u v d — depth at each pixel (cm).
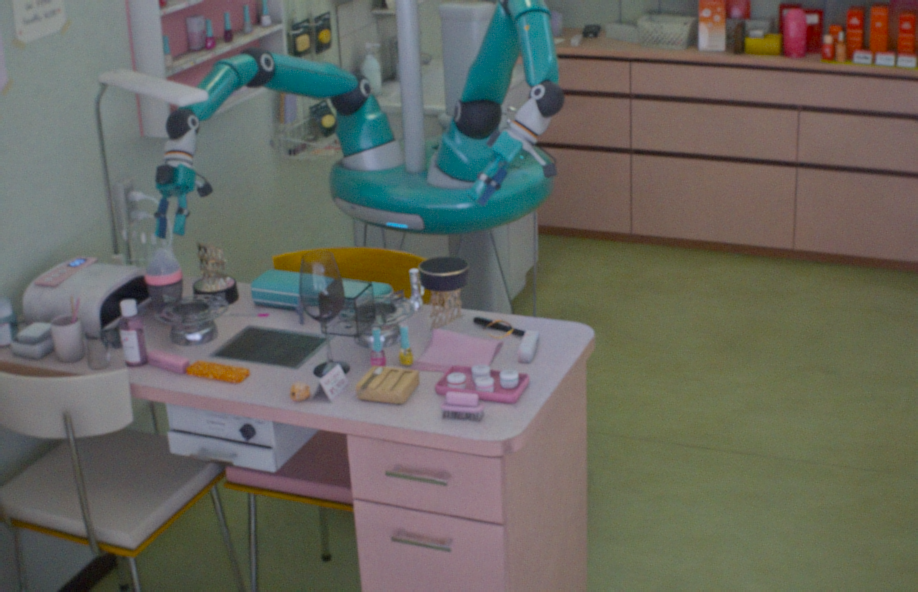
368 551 240.9
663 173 494.4
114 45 300.8
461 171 305.3
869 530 319.9
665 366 411.7
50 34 279.0
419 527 234.3
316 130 396.7
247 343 261.4
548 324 263.0
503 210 308.7
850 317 438.6
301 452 278.6
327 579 313.7
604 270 487.6
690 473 351.3
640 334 434.5
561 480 256.0
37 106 278.1
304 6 381.3
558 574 261.6
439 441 224.4
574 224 516.1
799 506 332.6
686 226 498.7
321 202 404.6
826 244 480.0
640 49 482.3
